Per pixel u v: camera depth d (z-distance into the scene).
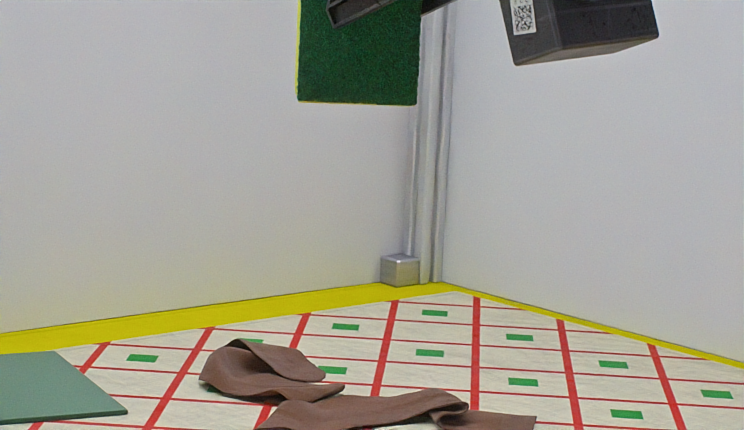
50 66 1.576
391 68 0.962
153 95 1.651
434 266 1.876
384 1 0.916
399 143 1.856
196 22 1.668
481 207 1.835
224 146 1.712
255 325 1.656
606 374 1.547
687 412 1.444
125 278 1.663
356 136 1.817
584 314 1.746
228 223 1.730
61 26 1.577
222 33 1.689
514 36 0.842
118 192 1.643
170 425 1.342
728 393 1.506
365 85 0.962
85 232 1.627
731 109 1.601
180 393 1.426
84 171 1.616
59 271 1.616
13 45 1.549
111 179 1.636
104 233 1.640
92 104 1.610
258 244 1.758
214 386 1.424
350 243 1.835
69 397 1.384
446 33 1.835
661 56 1.653
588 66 1.717
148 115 1.651
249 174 1.737
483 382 1.502
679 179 1.649
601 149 1.714
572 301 1.756
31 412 1.341
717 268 1.626
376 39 0.959
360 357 1.562
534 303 1.793
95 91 1.610
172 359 1.525
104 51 1.609
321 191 1.799
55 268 1.613
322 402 1.408
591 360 1.591
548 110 1.758
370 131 1.828
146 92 1.645
